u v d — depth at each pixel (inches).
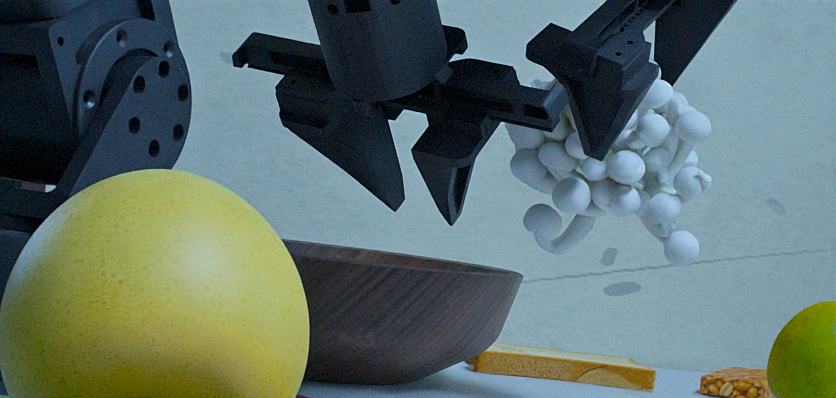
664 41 34.67
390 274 33.35
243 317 16.14
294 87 30.35
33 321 16.07
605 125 32.32
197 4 44.46
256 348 16.22
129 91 20.72
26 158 21.27
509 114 28.78
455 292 34.30
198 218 16.47
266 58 31.22
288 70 31.17
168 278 15.90
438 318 34.27
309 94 30.11
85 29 20.81
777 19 51.06
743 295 50.96
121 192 16.70
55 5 20.19
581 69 30.03
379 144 31.70
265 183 45.31
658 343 49.94
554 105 28.36
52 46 20.04
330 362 34.38
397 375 35.54
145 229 16.18
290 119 30.54
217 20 44.67
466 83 29.04
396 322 33.77
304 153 45.69
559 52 30.34
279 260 16.93
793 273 51.59
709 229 50.44
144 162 21.12
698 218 50.29
